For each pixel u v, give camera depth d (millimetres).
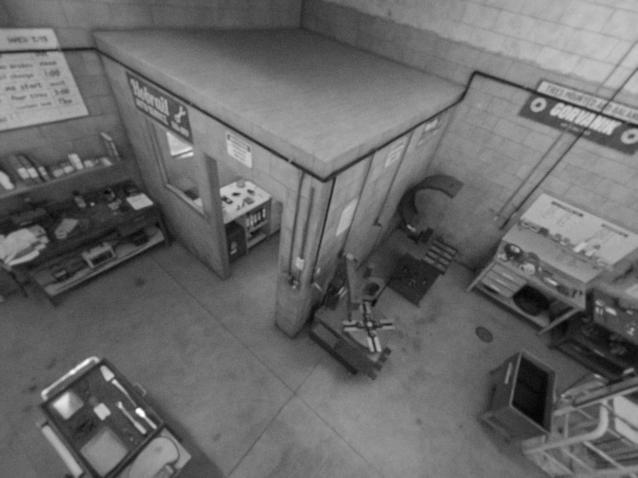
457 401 3407
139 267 3963
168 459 1995
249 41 3536
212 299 3807
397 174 3375
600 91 3047
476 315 4386
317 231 2301
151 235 4119
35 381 2833
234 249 4135
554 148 3522
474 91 3728
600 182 3420
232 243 4014
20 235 2804
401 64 4097
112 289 3663
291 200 2178
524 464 3056
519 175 3896
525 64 3300
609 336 4018
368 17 4051
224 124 2134
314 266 2602
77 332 3224
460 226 4795
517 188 3990
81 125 3092
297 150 1873
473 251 4880
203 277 4026
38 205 3077
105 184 3618
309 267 2627
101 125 3240
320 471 2717
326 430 2964
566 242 3813
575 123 3290
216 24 3650
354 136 2055
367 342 3035
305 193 2040
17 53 2433
